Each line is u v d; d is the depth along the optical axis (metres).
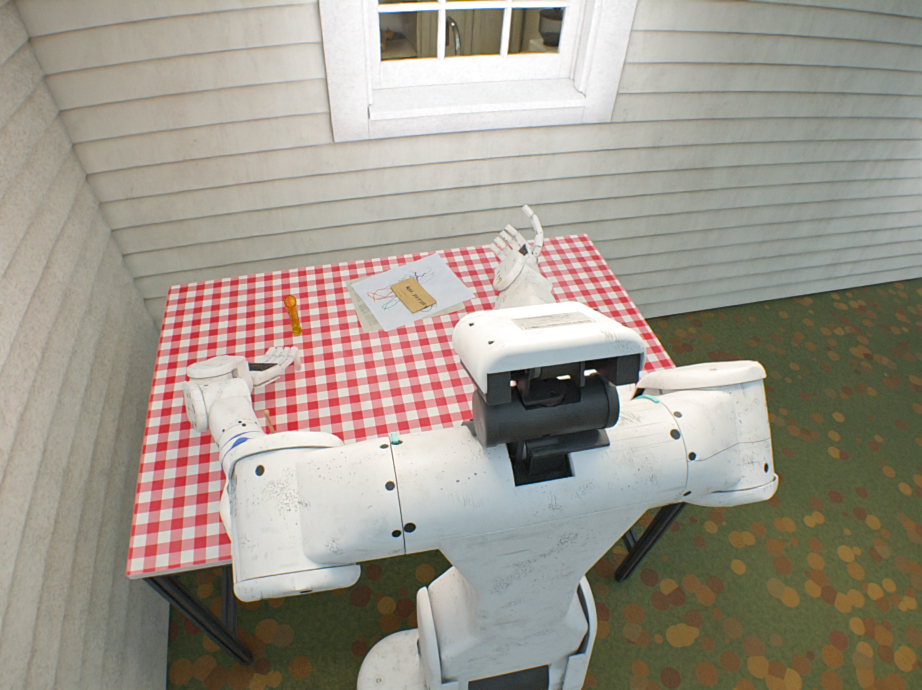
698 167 1.992
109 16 1.233
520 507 0.440
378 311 1.446
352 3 1.342
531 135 1.761
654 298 2.498
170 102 1.431
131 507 1.514
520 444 0.439
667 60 1.651
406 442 0.458
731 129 1.900
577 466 0.447
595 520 0.468
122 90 1.370
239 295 1.482
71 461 1.230
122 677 1.258
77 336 1.358
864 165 2.169
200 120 1.482
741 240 2.340
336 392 1.262
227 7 1.290
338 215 1.820
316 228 1.844
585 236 1.701
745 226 2.292
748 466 0.511
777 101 1.849
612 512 0.465
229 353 1.336
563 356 0.372
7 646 0.864
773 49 1.691
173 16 1.280
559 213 2.021
